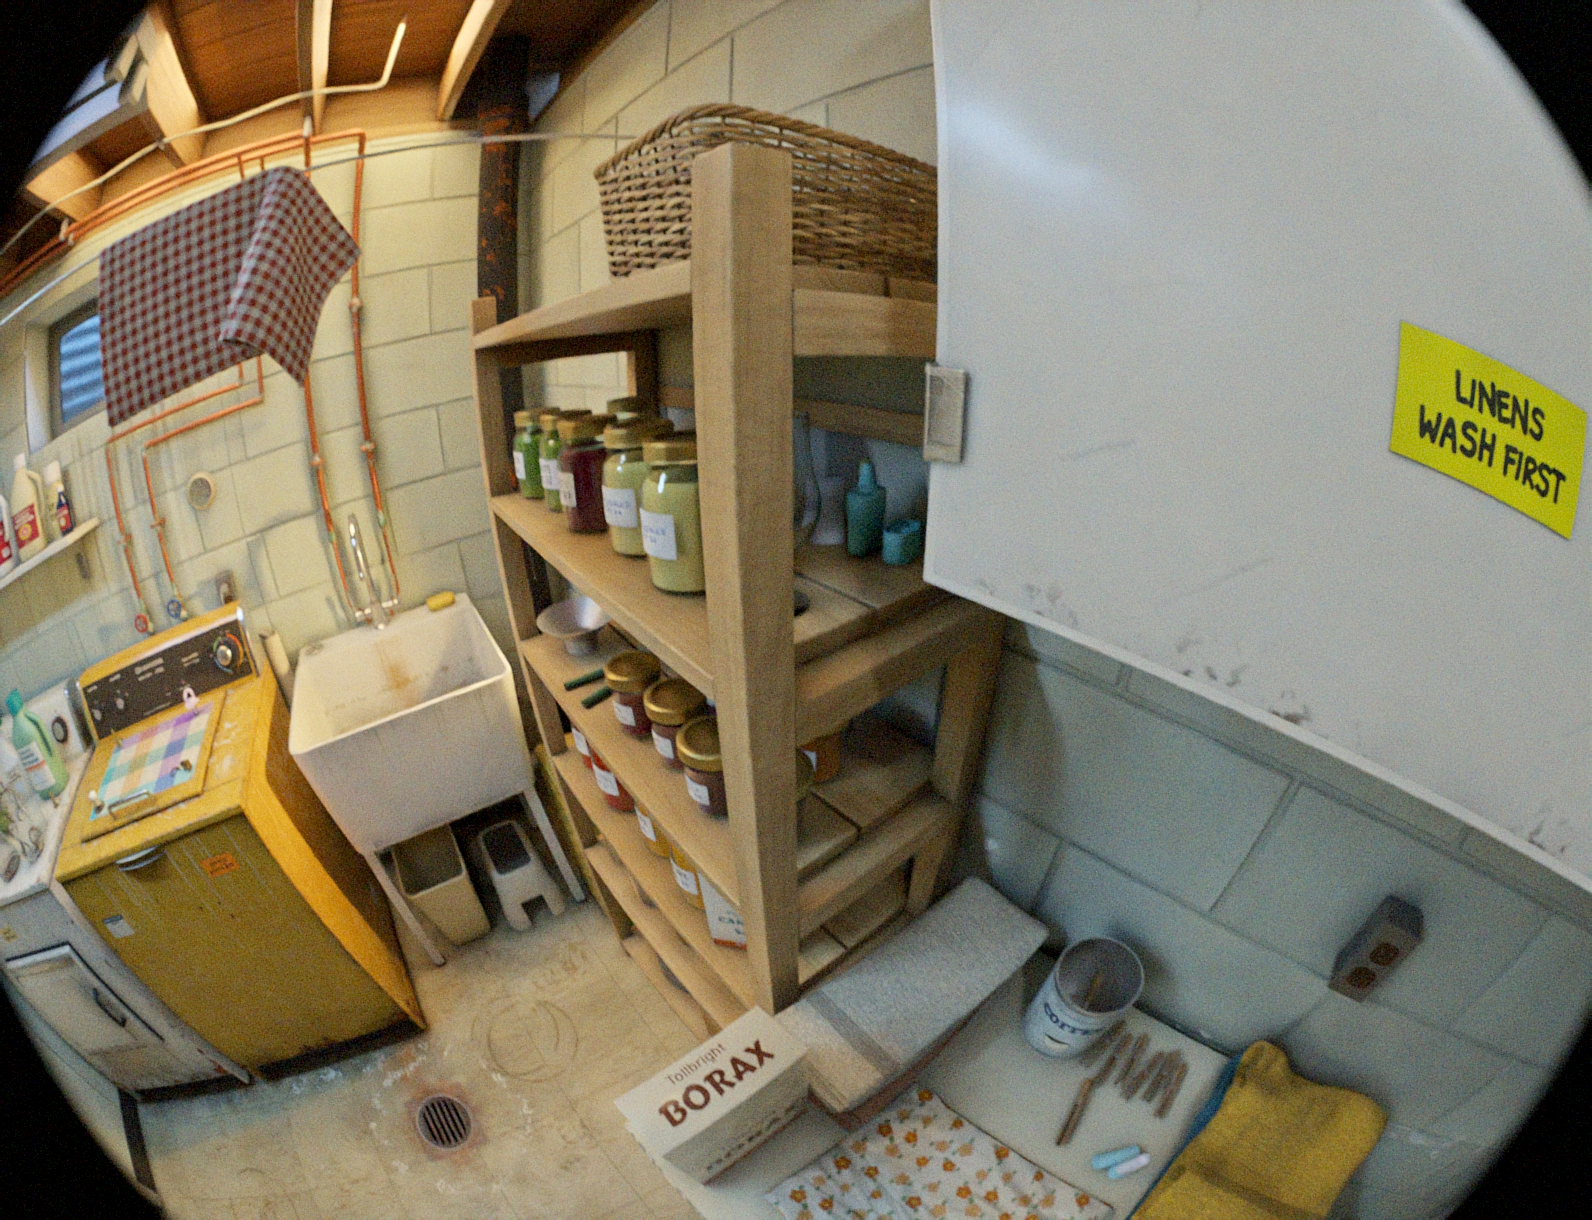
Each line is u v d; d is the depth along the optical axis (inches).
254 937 25.77
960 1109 17.63
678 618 18.27
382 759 39.65
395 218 40.75
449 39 29.74
